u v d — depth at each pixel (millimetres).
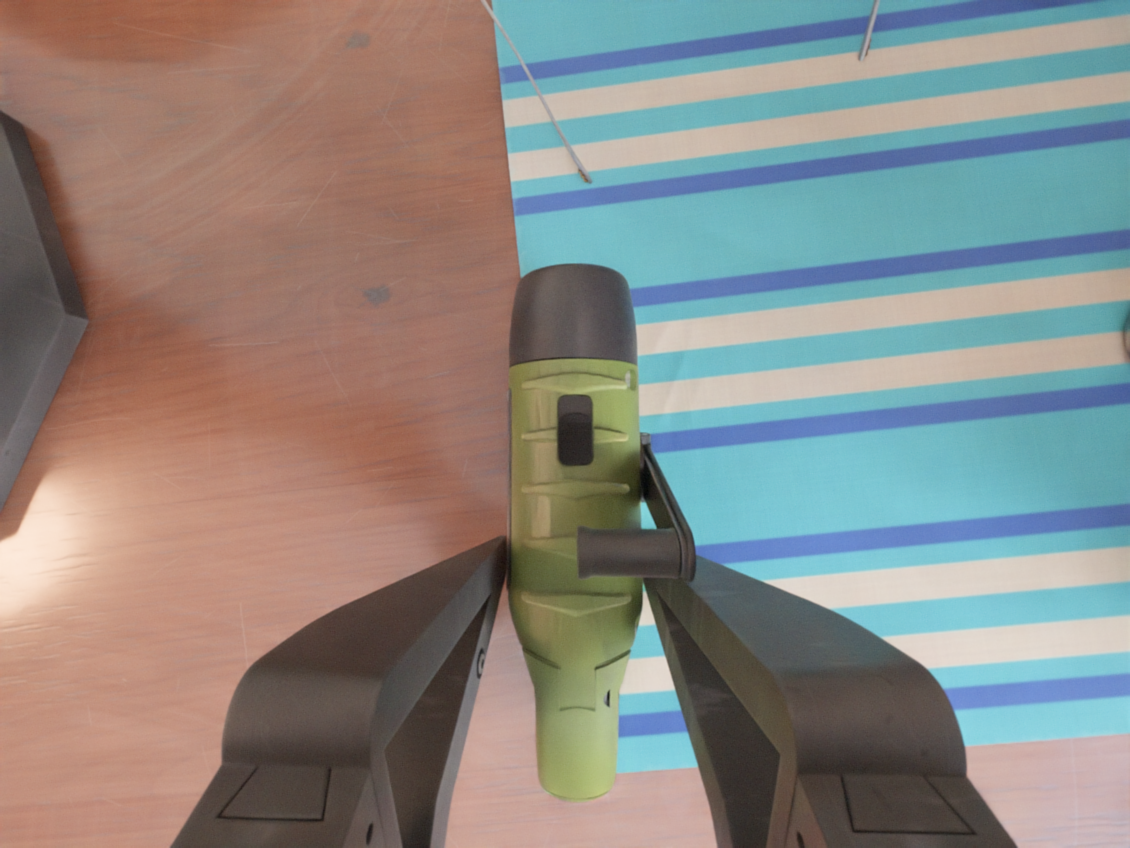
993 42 181
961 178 177
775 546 169
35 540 184
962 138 178
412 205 188
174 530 181
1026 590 164
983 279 174
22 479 186
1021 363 170
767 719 67
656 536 93
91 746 176
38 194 192
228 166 194
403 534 177
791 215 179
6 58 203
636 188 183
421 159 190
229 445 183
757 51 186
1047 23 181
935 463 169
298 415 183
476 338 182
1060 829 157
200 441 184
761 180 181
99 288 192
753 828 84
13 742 177
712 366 176
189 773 173
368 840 64
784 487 171
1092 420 167
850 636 74
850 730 61
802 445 172
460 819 167
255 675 68
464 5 195
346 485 180
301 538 179
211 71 198
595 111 187
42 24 204
